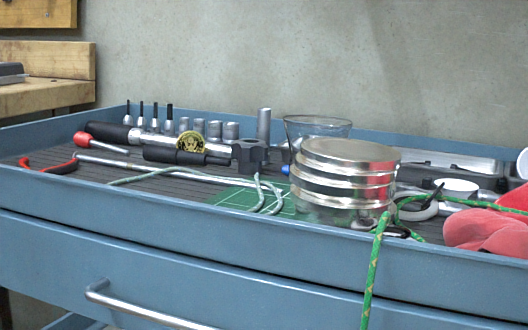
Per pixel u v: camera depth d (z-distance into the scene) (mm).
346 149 562
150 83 1021
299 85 910
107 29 1035
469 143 796
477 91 803
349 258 431
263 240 457
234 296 475
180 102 1003
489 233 450
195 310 494
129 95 1044
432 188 658
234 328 482
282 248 452
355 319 435
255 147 720
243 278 467
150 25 997
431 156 802
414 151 811
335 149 558
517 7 755
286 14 894
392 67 846
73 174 699
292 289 451
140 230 505
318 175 523
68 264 546
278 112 934
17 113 880
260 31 917
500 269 386
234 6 926
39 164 738
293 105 921
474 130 816
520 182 662
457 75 810
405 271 415
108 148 818
